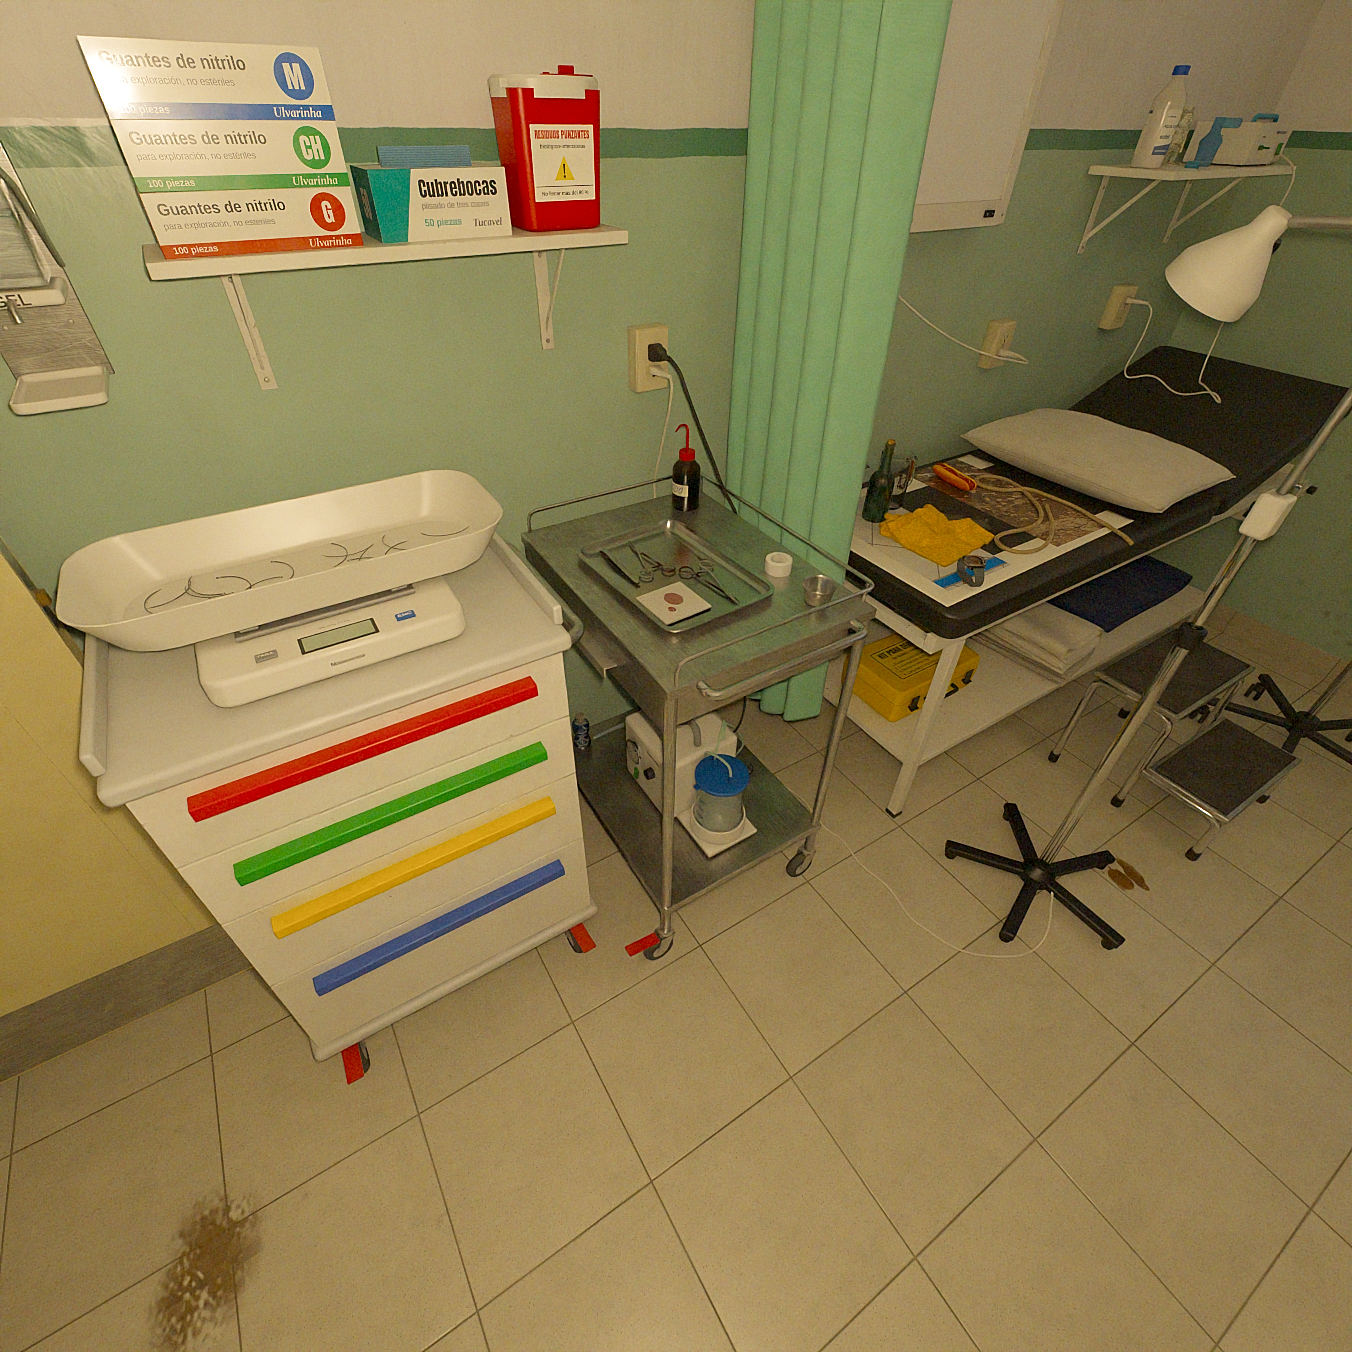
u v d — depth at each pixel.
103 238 0.883
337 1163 1.263
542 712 1.085
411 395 1.188
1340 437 2.135
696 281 1.351
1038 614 2.090
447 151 0.955
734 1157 1.277
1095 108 1.649
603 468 1.477
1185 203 2.039
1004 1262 1.166
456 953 1.330
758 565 1.332
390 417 1.190
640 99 1.122
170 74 0.740
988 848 1.822
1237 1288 1.144
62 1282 1.130
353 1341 1.081
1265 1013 1.496
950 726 1.863
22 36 0.762
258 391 1.066
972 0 1.239
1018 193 1.670
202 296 0.967
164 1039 1.424
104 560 0.933
